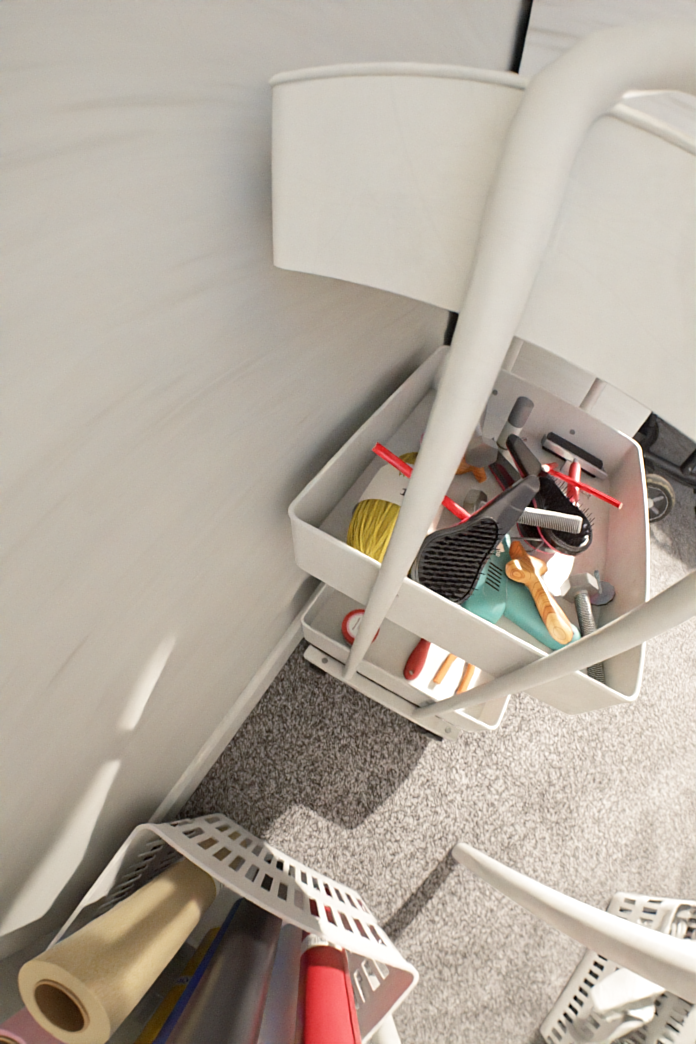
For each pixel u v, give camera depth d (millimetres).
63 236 69
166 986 210
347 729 611
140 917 155
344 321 271
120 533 175
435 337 543
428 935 381
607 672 275
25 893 153
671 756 550
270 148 107
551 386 536
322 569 333
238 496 272
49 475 119
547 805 523
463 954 349
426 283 104
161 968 122
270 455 284
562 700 272
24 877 153
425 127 59
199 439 199
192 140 78
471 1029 227
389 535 300
